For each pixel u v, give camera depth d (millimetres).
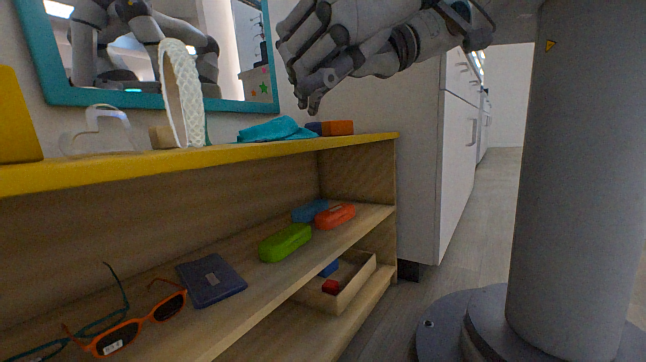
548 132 394
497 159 3802
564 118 371
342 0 225
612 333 409
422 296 835
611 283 386
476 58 3391
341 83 875
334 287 715
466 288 861
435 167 770
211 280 438
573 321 415
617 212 360
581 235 383
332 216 655
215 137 632
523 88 5134
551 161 395
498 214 1531
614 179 351
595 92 341
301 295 715
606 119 340
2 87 198
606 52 327
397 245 906
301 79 243
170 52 304
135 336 324
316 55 245
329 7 227
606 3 318
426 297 829
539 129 408
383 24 244
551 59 378
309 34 240
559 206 395
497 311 558
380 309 788
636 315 696
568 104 365
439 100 721
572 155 371
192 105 311
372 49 256
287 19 251
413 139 786
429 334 623
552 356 443
